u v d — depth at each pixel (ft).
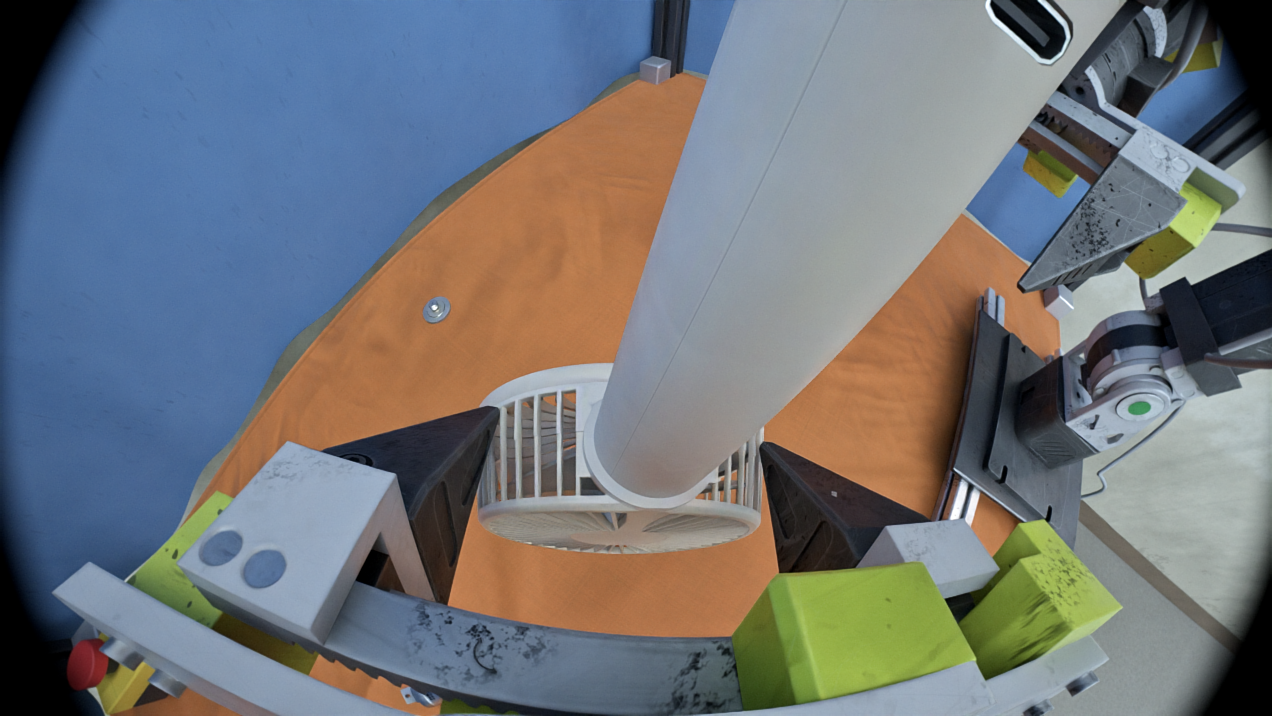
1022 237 1.429
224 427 0.913
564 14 1.243
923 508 0.967
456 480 0.262
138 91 0.368
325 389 1.069
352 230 1.132
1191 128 0.616
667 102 1.803
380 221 1.231
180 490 0.799
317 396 1.056
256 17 0.489
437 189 1.434
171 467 0.765
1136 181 0.198
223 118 0.550
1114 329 0.594
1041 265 0.276
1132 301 1.688
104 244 0.441
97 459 0.531
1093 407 0.636
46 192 0.310
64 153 0.315
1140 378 0.512
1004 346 1.095
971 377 1.043
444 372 1.116
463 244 1.334
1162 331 0.491
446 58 1.052
